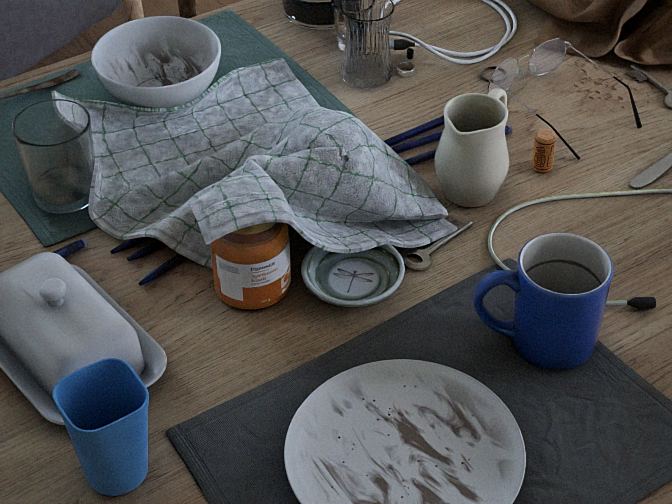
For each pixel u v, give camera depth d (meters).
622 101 1.375
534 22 1.494
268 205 1.081
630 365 1.089
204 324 1.131
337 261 1.177
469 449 1.012
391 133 1.336
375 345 1.106
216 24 1.493
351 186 1.153
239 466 1.010
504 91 1.246
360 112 1.365
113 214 1.222
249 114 1.353
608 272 1.036
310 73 1.420
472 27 1.487
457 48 1.455
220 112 1.357
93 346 1.032
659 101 1.374
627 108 1.365
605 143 1.320
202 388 1.074
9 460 1.019
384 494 0.981
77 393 0.968
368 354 1.098
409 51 1.430
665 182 1.272
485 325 1.123
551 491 0.989
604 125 1.343
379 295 1.123
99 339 1.037
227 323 1.131
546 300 1.024
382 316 1.136
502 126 1.185
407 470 0.998
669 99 1.369
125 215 1.227
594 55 1.436
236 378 1.082
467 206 1.242
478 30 1.482
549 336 1.051
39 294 1.074
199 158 1.298
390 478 0.992
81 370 0.958
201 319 1.135
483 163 1.199
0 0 2.089
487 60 1.436
